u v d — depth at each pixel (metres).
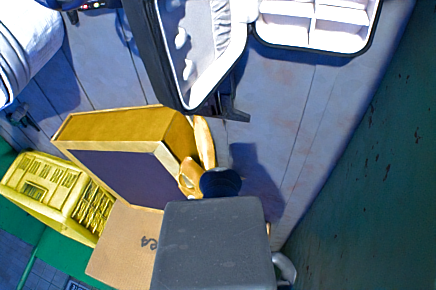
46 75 0.401
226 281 0.059
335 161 0.370
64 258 0.947
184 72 0.166
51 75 0.397
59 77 0.395
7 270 2.815
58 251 0.964
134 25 0.124
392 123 0.200
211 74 0.198
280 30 0.224
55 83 0.412
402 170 0.168
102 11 0.266
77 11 0.277
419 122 0.154
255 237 0.070
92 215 0.718
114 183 0.509
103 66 0.346
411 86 0.172
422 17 0.159
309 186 0.446
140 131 0.361
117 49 0.309
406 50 0.186
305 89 0.284
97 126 0.414
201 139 0.388
